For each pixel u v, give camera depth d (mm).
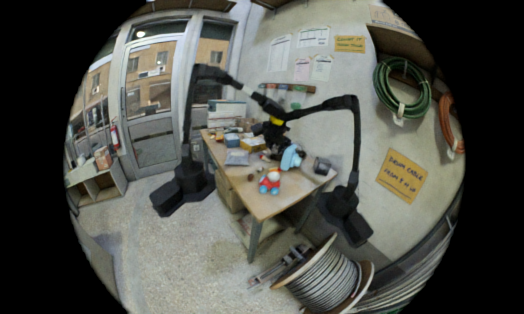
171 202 325
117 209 718
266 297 553
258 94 378
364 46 316
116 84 483
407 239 293
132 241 561
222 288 570
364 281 278
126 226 642
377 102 421
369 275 287
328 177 658
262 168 627
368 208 573
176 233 873
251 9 827
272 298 547
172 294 369
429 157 211
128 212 788
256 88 1247
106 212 566
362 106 505
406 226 324
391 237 406
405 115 267
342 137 667
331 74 585
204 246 857
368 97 456
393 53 183
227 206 1289
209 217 1141
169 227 896
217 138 849
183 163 354
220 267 727
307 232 1054
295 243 1019
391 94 291
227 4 563
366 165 567
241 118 1281
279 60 875
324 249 464
